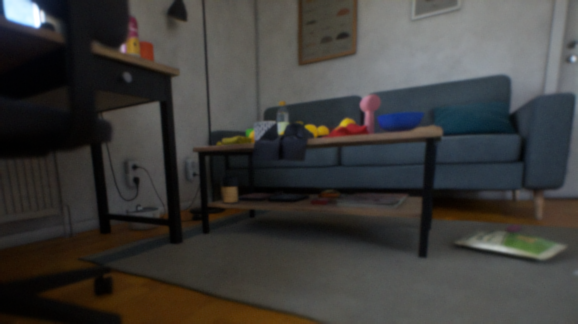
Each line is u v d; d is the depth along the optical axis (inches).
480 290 31.91
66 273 30.44
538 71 82.82
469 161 65.47
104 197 65.40
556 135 57.54
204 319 28.67
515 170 61.99
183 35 91.79
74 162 67.79
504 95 78.24
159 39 84.61
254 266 41.84
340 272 38.41
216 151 60.71
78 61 19.24
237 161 96.46
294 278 37.10
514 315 26.85
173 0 87.75
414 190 102.61
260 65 125.17
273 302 30.83
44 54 39.06
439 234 54.25
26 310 23.42
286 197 60.67
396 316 27.37
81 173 69.23
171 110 51.64
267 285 35.30
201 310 30.44
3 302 23.75
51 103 49.93
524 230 54.53
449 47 92.01
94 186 71.97
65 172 66.35
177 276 38.97
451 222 62.50
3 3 44.06
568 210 71.10
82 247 56.15
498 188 63.91
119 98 48.37
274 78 122.87
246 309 30.26
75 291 36.37
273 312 29.44
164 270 41.36
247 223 70.43
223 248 51.08
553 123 57.47
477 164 65.14
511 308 28.06
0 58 39.79
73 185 67.94
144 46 48.90
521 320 26.03
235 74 114.36
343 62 108.31
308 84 116.07
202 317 29.06
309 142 47.28
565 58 81.88
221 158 99.26
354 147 77.29
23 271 44.28
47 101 48.31
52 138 21.92
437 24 92.64
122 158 77.58
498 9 85.02
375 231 58.23
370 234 56.17
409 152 70.98
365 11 102.17
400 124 42.80
